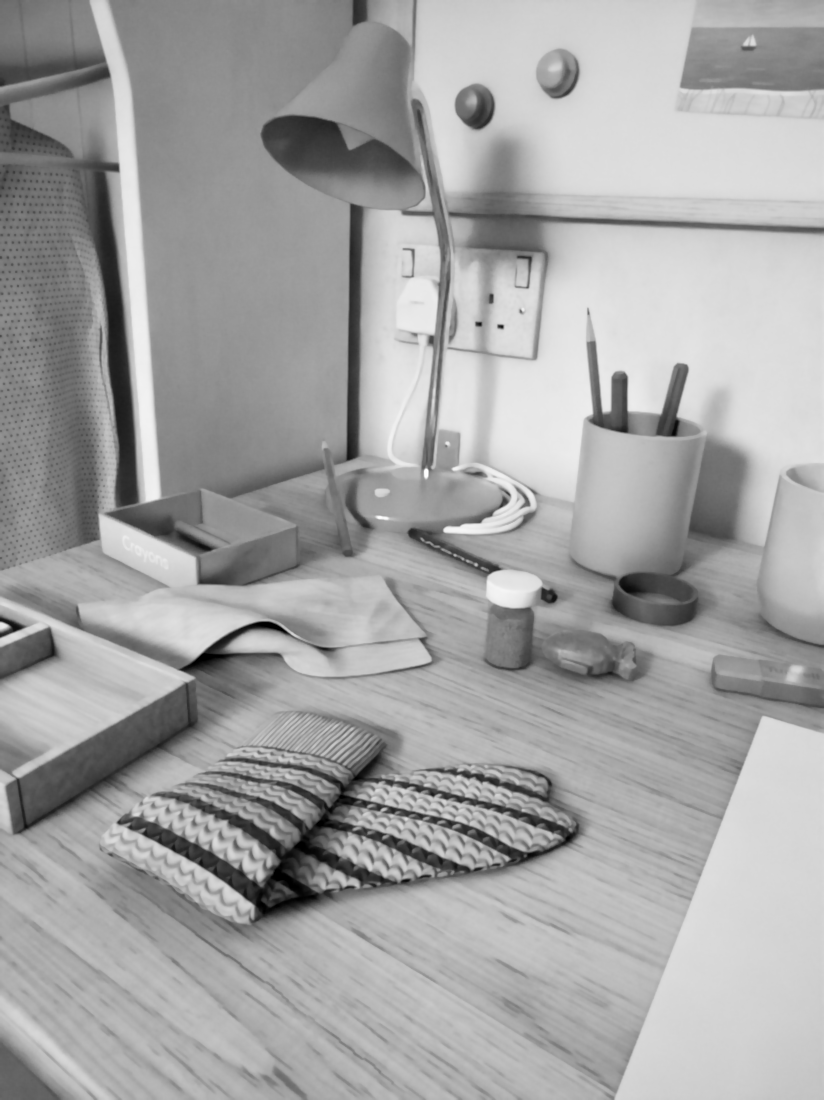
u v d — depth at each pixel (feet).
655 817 1.140
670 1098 0.770
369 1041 0.814
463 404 2.544
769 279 1.969
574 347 2.291
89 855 1.030
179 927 0.933
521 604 1.439
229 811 0.979
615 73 2.001
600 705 1.399
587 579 1.891
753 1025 0.845
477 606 1.736
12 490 2.972
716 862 1.059
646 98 1.978
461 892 0.999
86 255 2.978
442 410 2.594
